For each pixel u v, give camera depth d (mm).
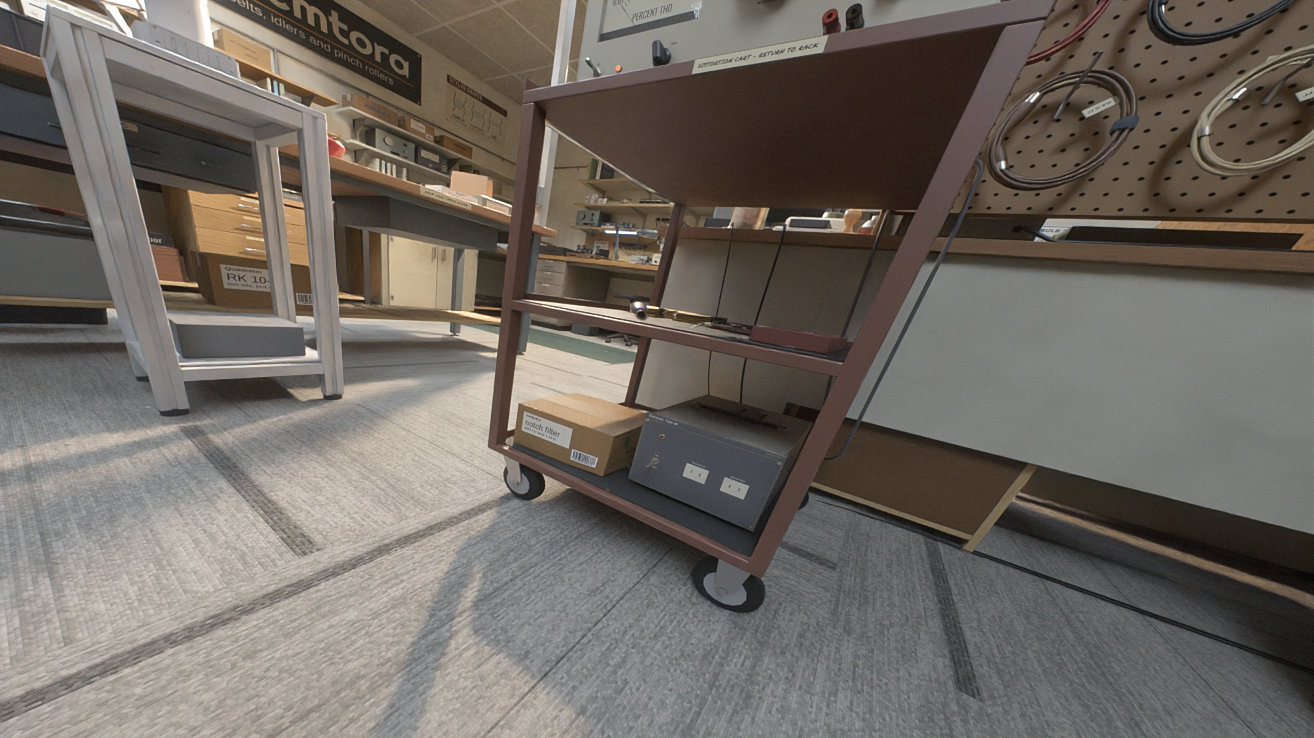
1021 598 634
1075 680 484
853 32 290
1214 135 485
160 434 721
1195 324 535
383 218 1487
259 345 907
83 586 403
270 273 1063
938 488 755
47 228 1211
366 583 462
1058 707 442
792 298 806
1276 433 519
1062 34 532
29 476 555
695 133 472
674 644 445
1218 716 464
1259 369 515
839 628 508
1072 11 523
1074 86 514
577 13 2427
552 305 526
